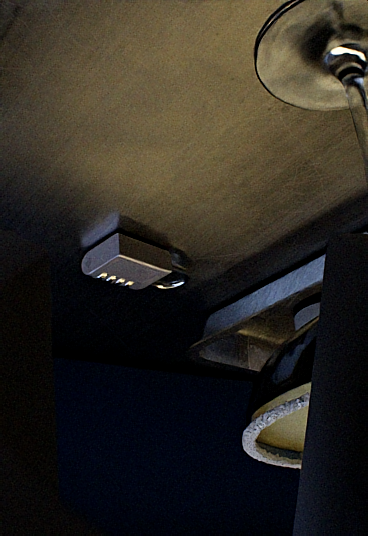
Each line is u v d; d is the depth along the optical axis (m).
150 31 0.309
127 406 0.626
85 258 0.468
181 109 0.356
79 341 0.601
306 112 0.364
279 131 0.376
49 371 0.068
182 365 0.665
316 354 0.100
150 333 0.596
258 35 0.316
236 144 0.384
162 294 0.534
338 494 0.081
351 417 0.077
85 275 0.501
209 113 0.360
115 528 0.567
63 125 0.361
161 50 0.320
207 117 0.363
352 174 0.415
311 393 0.102
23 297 0.058
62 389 0.603
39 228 0.444
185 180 0.410
